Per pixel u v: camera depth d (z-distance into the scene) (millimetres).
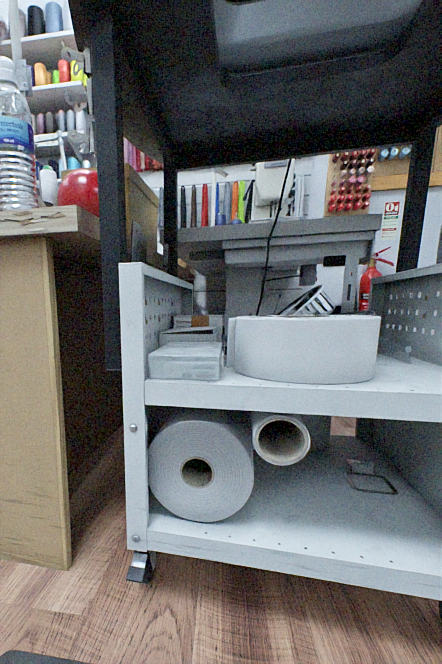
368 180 1939
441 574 517
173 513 665
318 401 508
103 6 504
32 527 737
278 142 899
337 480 786
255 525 628
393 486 758
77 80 1936
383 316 959
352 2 600
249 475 595
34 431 691
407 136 835
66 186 692
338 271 2082
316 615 627
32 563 753
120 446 1376
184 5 507
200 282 2224
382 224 1995
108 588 688
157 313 790
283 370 544
